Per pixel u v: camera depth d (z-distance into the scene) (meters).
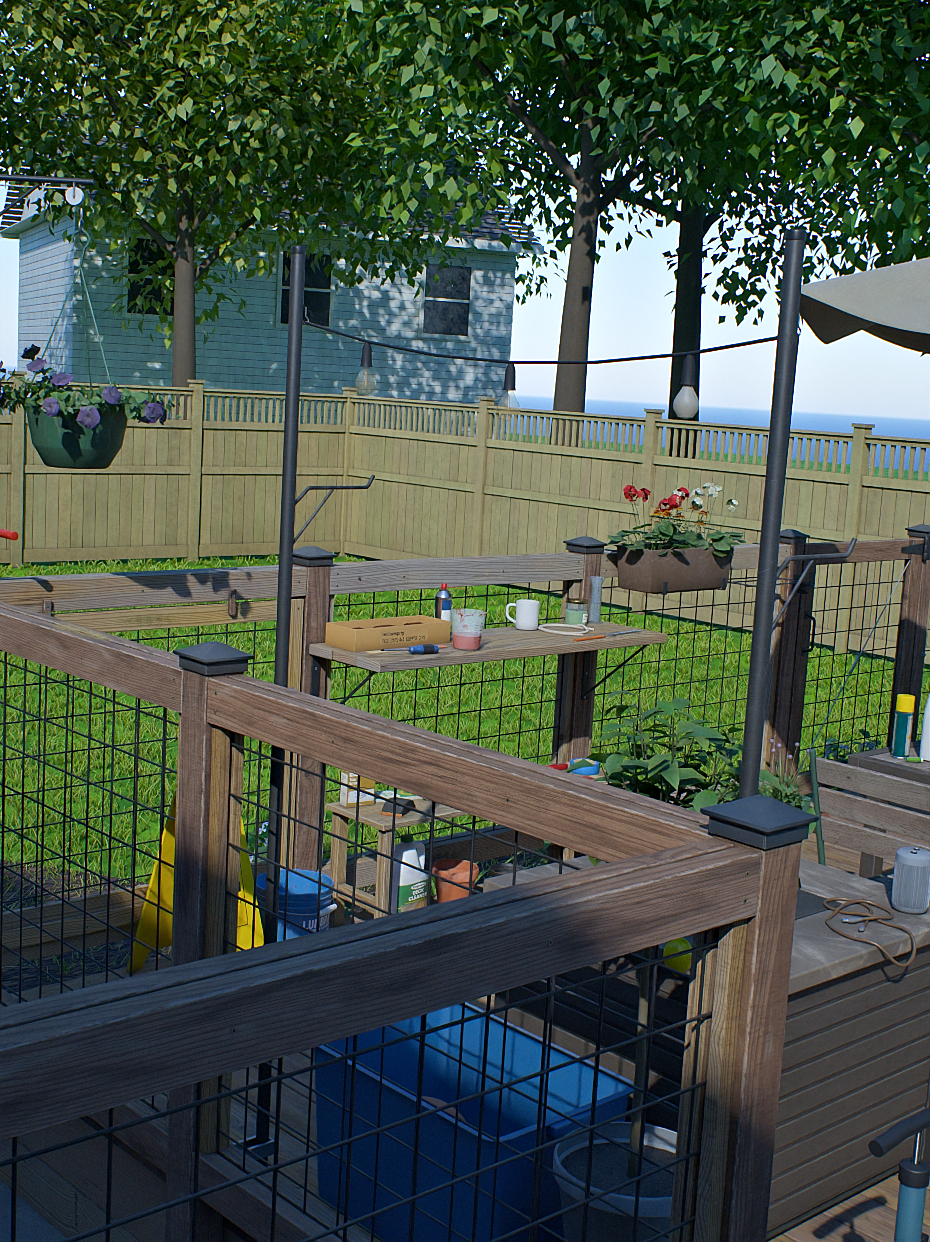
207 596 4.735
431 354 2.880
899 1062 3.598
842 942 3.413
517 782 2.519
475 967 1.823
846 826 4.144
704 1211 2.241
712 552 6.004
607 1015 3.485
